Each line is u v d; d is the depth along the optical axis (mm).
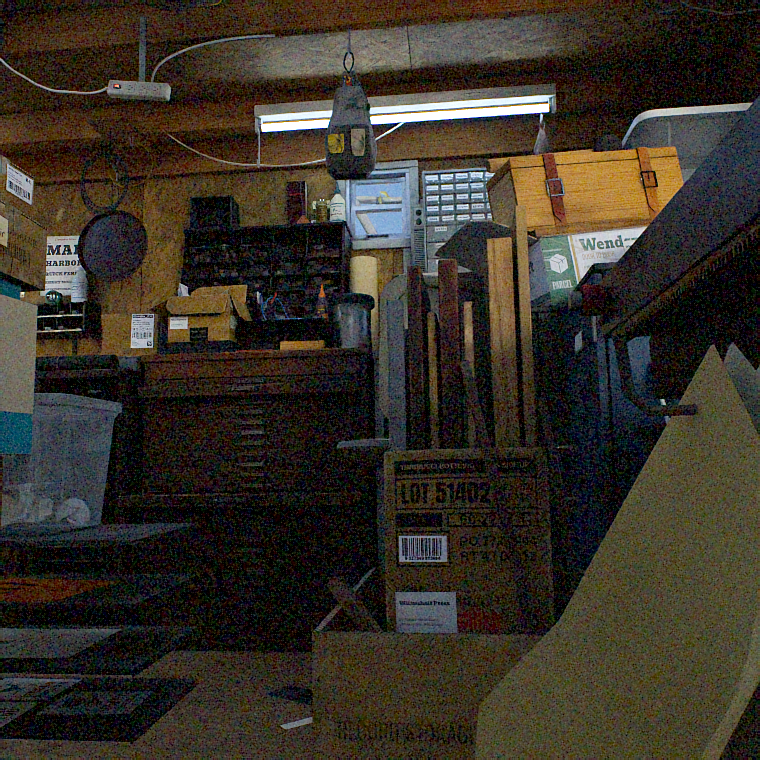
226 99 2883
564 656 304
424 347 897
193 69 2683
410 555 823
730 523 189
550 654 322
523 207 862
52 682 1450
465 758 638
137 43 2282
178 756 1595
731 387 197
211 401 2593
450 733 642
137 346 2938
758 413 194
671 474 228
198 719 1823
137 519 2641
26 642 1360
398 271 3128
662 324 677
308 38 2500
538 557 802
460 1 2172
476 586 807
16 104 2917
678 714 206
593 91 2720
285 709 1884
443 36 2503
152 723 1237
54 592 1300
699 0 2120
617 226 1478
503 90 2705
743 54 2541
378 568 1064
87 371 2574
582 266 1435
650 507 240
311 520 2500
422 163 3177
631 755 233
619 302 669
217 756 1591
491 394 880
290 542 2499
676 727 206
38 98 2873
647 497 243
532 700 327
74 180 3318
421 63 2672
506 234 1444
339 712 658
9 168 1233
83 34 2301
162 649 1291
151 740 1690
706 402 210
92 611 2942
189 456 2577
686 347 627
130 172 3287
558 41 2547
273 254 2995
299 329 2660
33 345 1247
